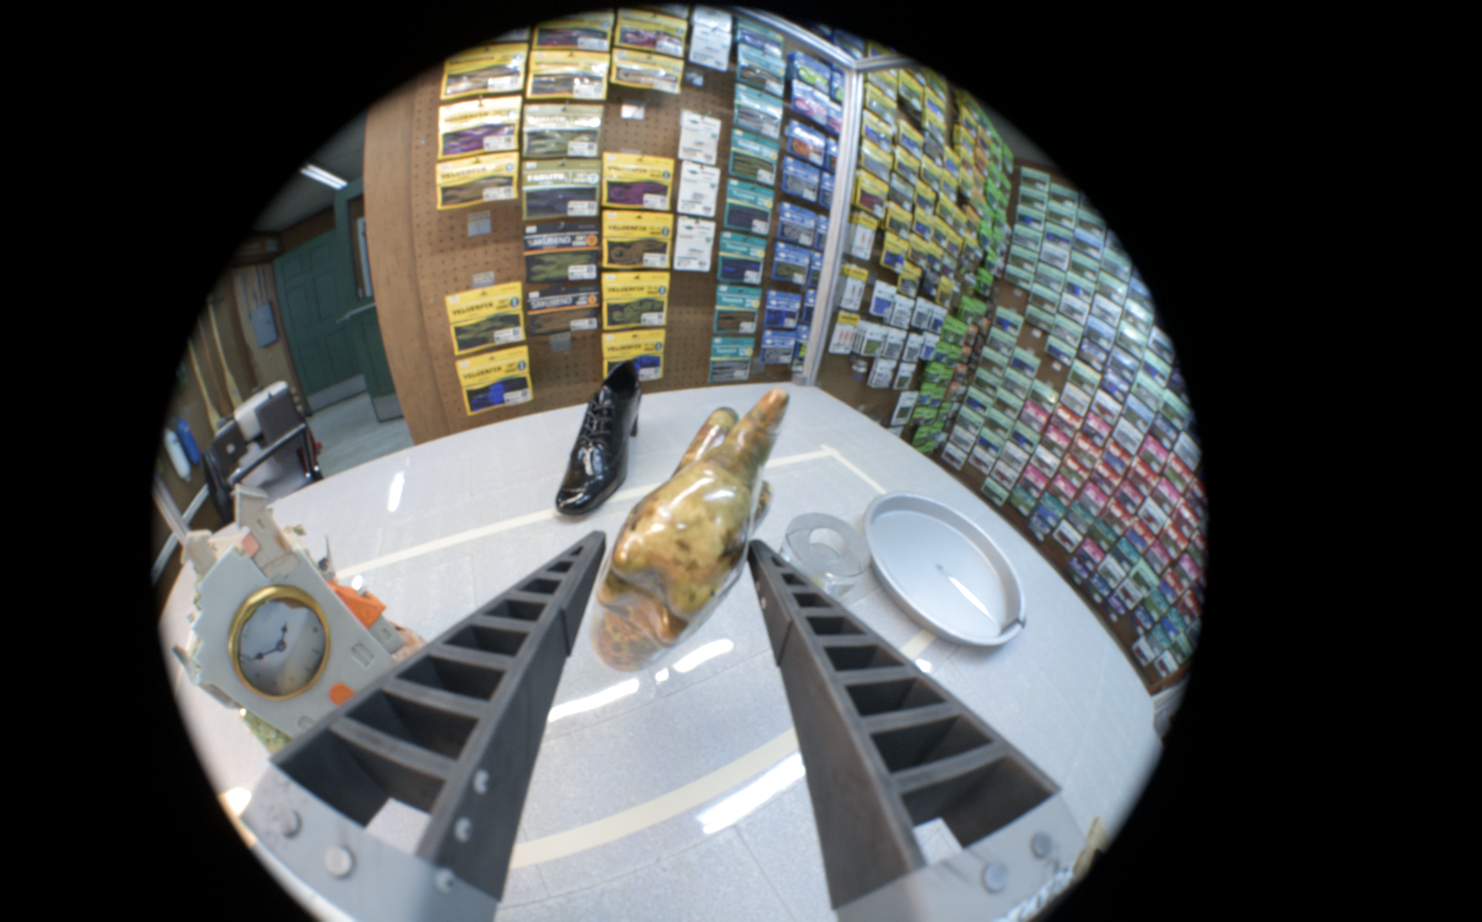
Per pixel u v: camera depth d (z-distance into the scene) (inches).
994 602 13.34
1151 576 29.31
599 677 10.58
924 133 20.53
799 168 23.64
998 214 33.65
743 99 16.10
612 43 9.72
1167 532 24.70
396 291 20.33
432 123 10.32
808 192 25.98
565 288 25.36
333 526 14.30
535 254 21.94
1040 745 7.77
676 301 33.63
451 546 14.09
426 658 2.15
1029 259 37.73
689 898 5.93
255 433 19.83
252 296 57.85
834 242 22.31
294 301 67.44
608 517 16.11
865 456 22.57
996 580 14.48
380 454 73.23
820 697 2.31
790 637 3.11
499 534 14.85
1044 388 49.24
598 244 26.05
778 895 5.92
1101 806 4.48
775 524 16.48
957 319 55.70
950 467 84.30
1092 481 44.94
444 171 13.25
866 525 15.20
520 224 21.55
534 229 20.48
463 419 31.35
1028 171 22.39
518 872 5.92
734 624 12.38
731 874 6.44
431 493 16.77
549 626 2.75
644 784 8.26
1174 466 21.01
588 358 33.91
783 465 20.48
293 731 4.69
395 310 21.42
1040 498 60.17
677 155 21.68
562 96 12.21
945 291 43.88
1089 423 40.81
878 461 22.28
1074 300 32.22
